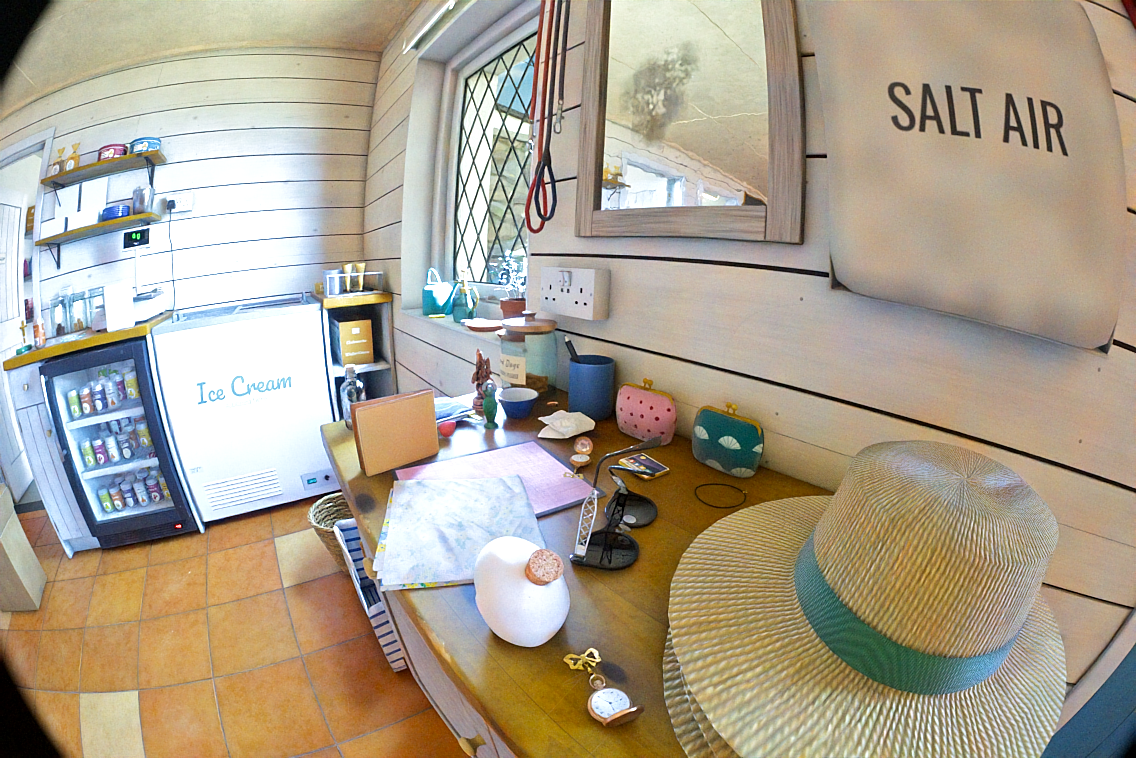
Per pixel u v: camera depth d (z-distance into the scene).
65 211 0.574
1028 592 0.101
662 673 0.221
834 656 0.165
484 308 1.268
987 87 0.172
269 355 1.269
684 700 0.194
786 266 0.465
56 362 0.506
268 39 1.120
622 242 0.653
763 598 0.225
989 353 0.295
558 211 0.754
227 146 1.234
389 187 1.515
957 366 0.326
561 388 0.829
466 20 0.993
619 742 0.168
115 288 0.715
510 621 0.221
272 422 1.318
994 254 0.224
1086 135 0.105
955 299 0.263
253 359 1.222
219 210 1.315
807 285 0.449
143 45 0.535
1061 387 0.227
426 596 0.275
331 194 1.730
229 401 1.169
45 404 0.445
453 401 0.665
